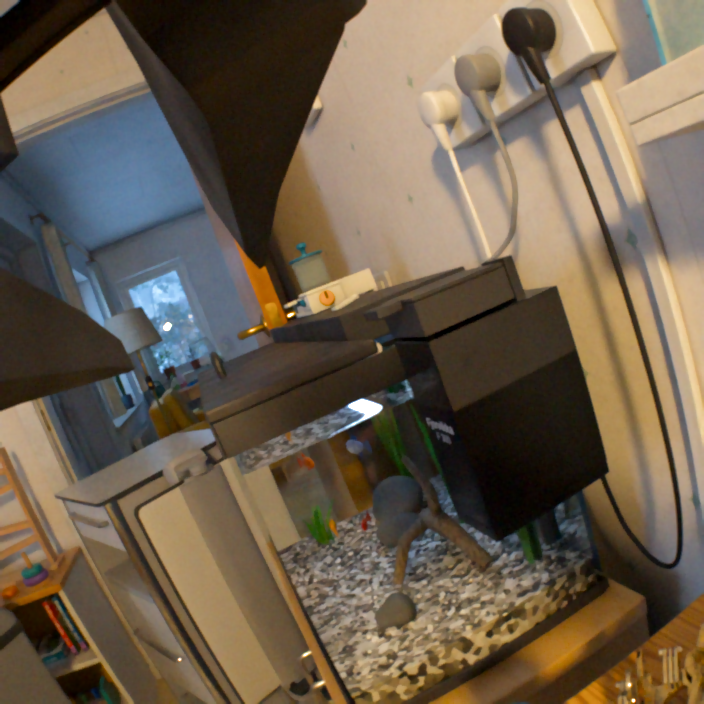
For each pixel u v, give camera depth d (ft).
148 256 19.615
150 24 0.218
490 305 1.364
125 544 3.806
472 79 1.516
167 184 15.259
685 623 1.158
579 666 1.611
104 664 4.899
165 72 0.239
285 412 1.472
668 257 1.360
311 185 4.012
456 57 1.714
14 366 0.309
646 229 1.352
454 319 1.338
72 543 5.903
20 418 5.708
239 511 4.114
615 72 1.248
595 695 1.084
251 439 1.449
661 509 1.747
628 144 1.326
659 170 1.266
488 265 1.399
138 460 4.885
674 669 0.873
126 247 19.393
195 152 0.317
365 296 2.635
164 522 3.731
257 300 3.694
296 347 2.306
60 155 9.914
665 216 1.312
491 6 1.546
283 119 0.257
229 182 0.281
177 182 15.494
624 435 1.828
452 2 1.706
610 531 2.108
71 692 5.653
